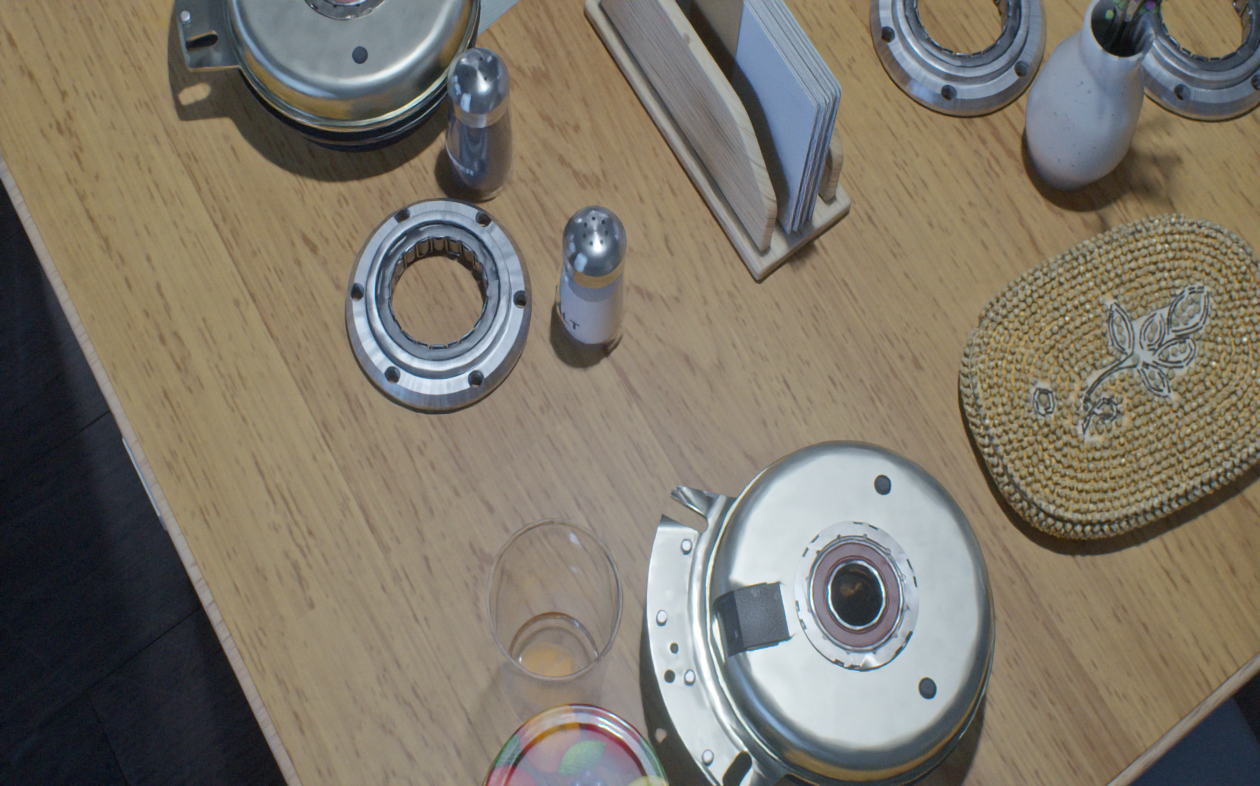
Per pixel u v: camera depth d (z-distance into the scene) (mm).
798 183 998
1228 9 1109
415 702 962
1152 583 985
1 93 1087
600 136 1078
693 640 926
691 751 907
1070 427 991
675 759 952
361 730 957
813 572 913
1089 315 1010
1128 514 971
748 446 1012
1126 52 1018
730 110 989
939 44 1080
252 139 1077
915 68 1082
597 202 1063
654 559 941
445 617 978
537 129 1080
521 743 820
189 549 992
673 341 1033
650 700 963
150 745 1700
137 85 1089
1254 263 1028
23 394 1819
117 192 1065
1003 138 1078
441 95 1046
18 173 1069
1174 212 1062
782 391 1023
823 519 924
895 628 904
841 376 1026
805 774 901
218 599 981
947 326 1037
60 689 1717
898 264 1050
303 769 950
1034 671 969
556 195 1065
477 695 964
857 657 897
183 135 1078
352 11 1023
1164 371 1002
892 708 891
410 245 1034
